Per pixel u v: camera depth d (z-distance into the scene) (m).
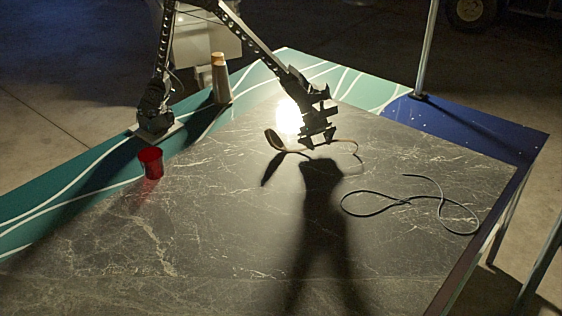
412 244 1.206
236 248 1.206
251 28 4.233
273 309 1.057
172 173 1.459
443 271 1.135
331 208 1.320
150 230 1.263
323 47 3.872
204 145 1.578
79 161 1.519
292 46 3.899
